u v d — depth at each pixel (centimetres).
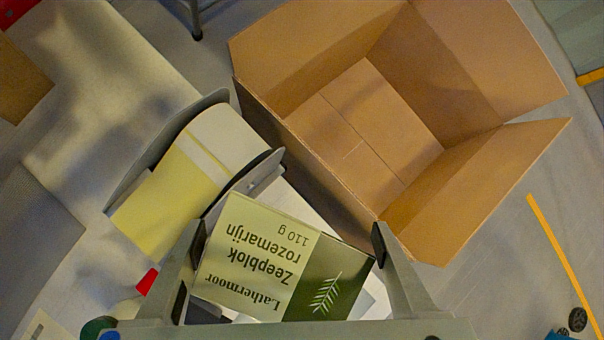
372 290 56.2
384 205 97.7
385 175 96.1
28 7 22.4
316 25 45.4
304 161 49.9
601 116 191.6
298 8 38.0
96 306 38.4
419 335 11.6
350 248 18.6
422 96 86.1
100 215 36.2
